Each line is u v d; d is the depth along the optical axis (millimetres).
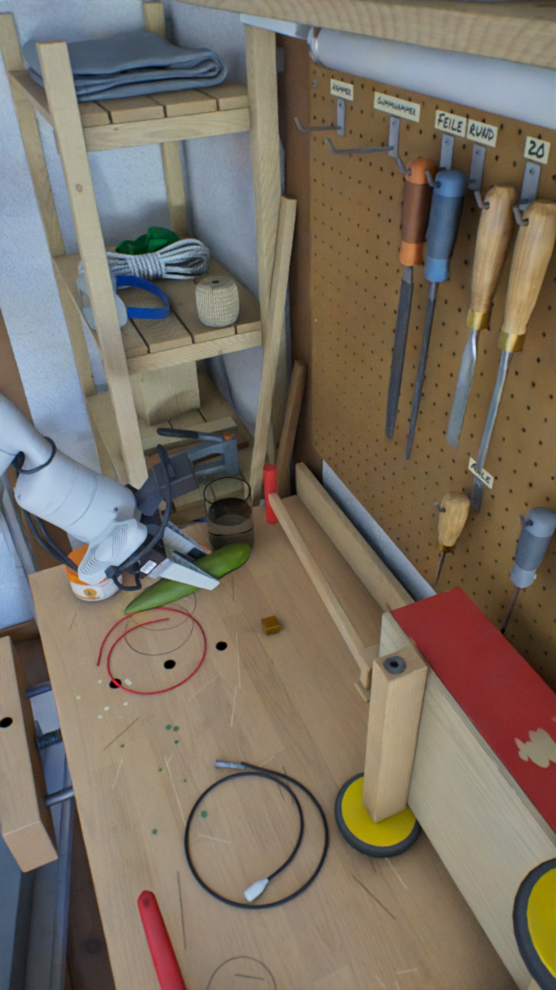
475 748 657
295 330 1269
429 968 763
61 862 1597
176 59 1083
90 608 1194
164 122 1035
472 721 668
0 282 1655
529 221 569
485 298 654
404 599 1082
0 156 1513
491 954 772
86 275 1092
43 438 709
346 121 870
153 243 1468
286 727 1001
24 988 1394
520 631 823
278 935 794
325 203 980
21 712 1039
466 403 721
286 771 949
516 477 749
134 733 1003
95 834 892
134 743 990
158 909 752
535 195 613
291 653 1104
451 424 750
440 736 722
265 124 1060
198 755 972
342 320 1031
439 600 789
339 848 867
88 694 1058
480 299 656
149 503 785
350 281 975
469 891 761
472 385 777
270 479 1118
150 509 792
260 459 1381
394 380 846
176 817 905
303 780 938
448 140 698
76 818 1819
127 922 810
